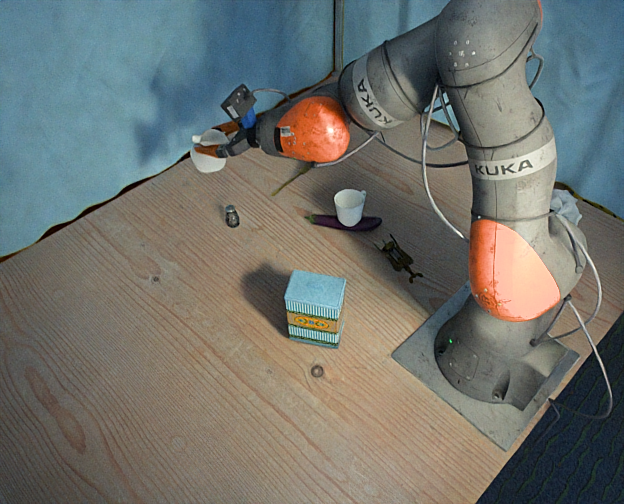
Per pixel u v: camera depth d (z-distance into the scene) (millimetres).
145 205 1608
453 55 707
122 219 1571
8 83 1239
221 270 1435
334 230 1520
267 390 1203
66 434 1150
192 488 1069
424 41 833
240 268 1438
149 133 1591
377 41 1841
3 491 1076
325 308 1141
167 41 1485
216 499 1055
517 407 1143
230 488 1067
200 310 1351
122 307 1364
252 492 1061
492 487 1736
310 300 1140
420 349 1248
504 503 1704
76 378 1236
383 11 1750
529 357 1064
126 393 1208
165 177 1689
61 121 1389
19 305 1377
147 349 1281
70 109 1382
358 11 1835
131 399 1198
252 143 1127
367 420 1151
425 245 1474
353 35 1920
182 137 1716
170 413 1174
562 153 1548
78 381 1231
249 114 1098
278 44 1783
